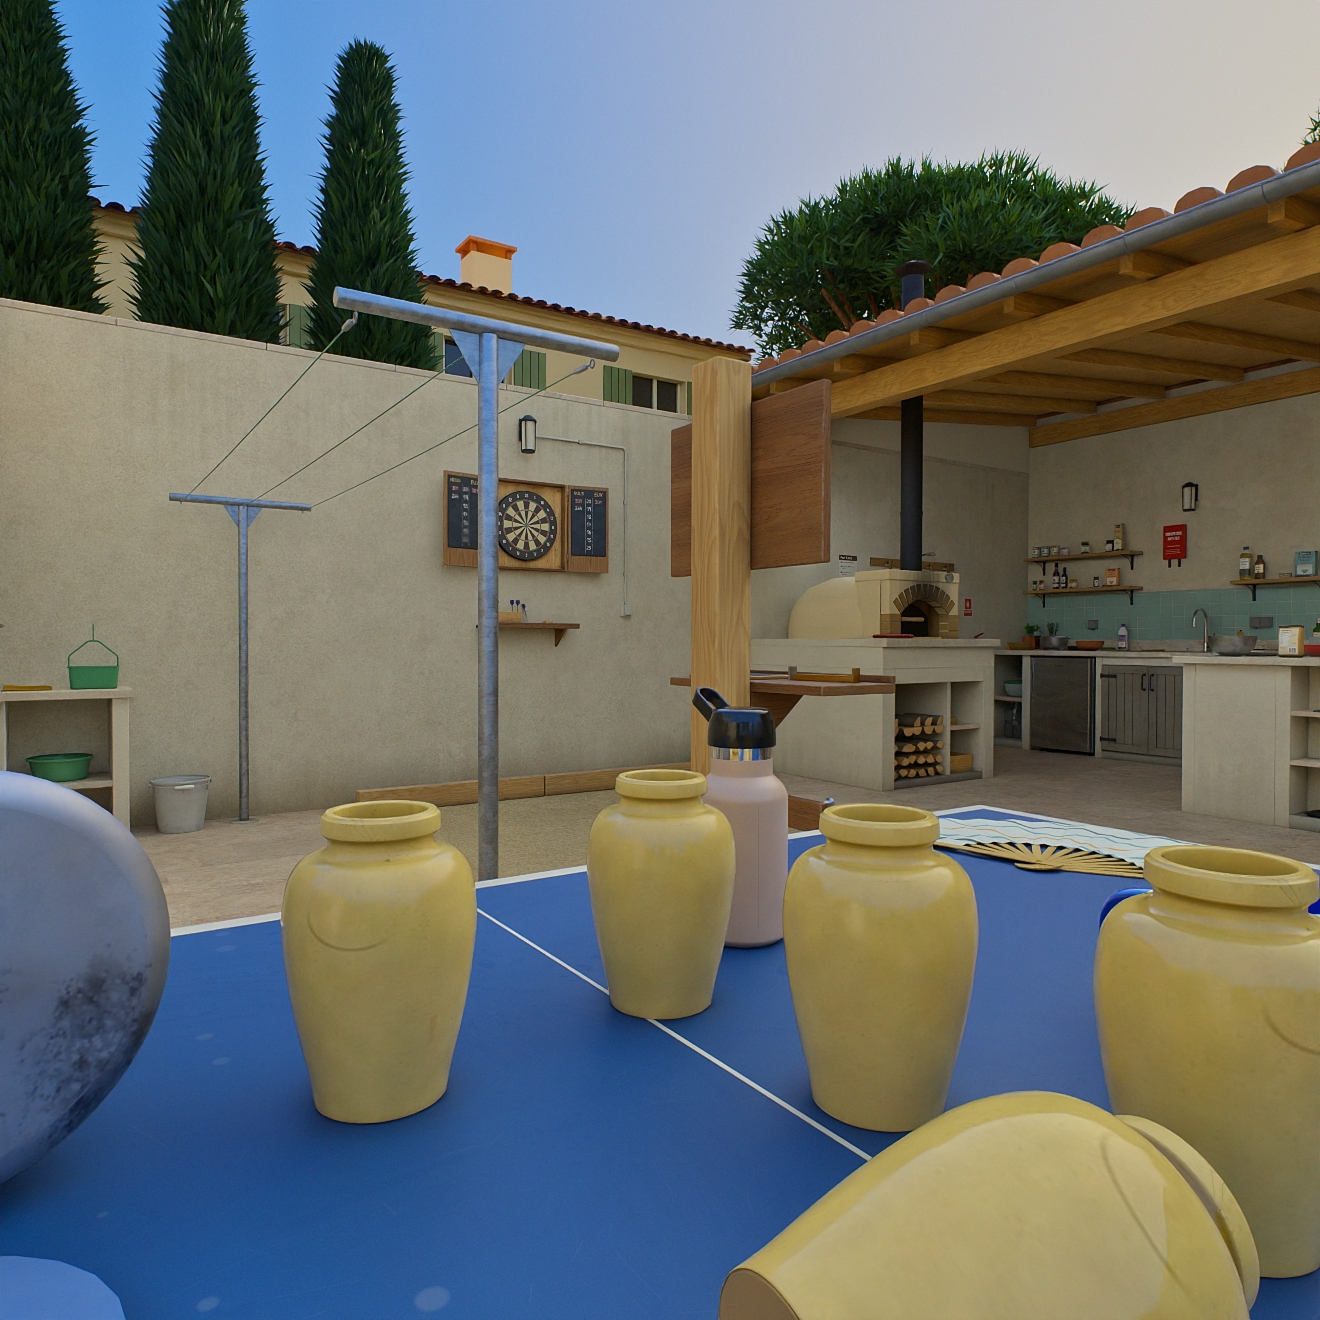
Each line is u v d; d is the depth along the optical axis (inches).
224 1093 17.67
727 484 71.75
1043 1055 19.38
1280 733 190.66
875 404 229.98
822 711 252.00
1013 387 287.35
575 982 23.45
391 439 216.01
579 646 244.79
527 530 233.65
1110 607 325.88
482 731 84.28
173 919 125.93
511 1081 18.18
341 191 312.84
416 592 219.86
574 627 236.29
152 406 188.49
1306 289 201.01
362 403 212.15
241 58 291.49
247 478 198.71
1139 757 291.96
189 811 182.24
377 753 215.19
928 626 262.07
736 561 72.36
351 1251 13.12
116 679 176.59
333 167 311.50
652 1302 12.12
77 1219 13.83
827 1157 15.53
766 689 71.82
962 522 331.77
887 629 243.56
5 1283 11.84
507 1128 16.43
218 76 285.58
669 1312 11.94
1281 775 190.55
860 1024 15.99
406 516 218.26
